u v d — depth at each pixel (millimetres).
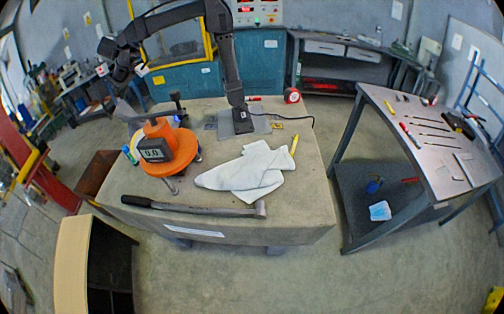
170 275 827
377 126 1709
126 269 696
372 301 603
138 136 482
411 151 388
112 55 312
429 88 1912
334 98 2159
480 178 241
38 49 1181
